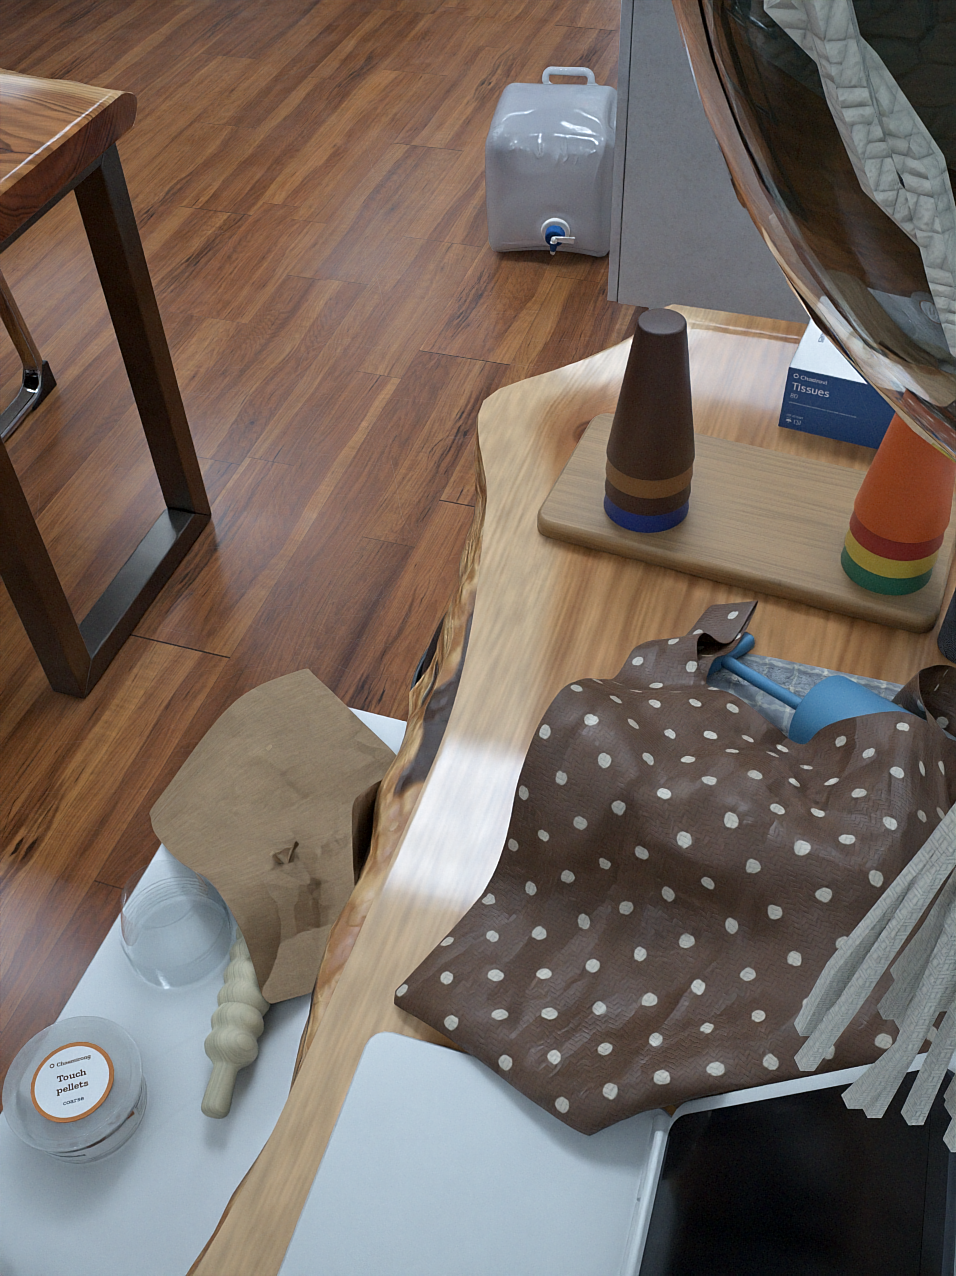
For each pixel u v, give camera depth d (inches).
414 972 26.96
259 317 99.60
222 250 107.21
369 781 35.02
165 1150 28.34
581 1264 22.77
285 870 32.24
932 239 2.50
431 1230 23.29
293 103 127.52
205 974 31.39
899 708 28.49
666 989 25.51
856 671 32.91
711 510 36.47
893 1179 18.55
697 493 37.01
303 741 35.96
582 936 26.95
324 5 146.44
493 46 135.90
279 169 117.34
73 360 96.43
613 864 26.65
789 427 40.09
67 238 109.83
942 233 2.48
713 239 83.61
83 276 105.16
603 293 100.18
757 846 25.01
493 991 26.17
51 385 93.42
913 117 2.36
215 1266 23.27
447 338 96.50
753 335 43.86
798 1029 9.56
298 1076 25.81
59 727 70.82
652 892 26.38
